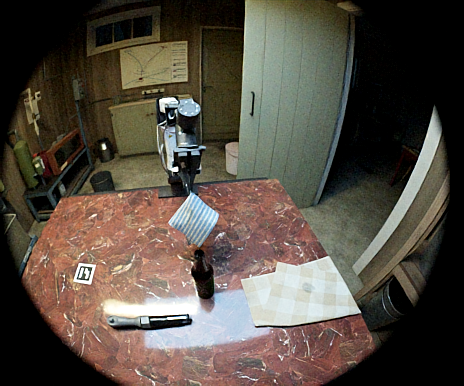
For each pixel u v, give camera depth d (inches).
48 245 22.18
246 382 11.25
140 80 95.25
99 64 81.35
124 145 104.24
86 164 103.69
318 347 13.69
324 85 47.08
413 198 28.87
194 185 37.99
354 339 13.31
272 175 64.30
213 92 115.19
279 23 35.58
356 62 110.10
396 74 114.79
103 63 81.90
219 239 27.57
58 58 65.71
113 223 28.73
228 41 95.26
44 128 68.70
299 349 13.93
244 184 39.46
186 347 14.51
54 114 76.77
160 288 20.38
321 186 72.39
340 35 36.79
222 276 22.46
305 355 13.18
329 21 34.21
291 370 11.92
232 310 18.60
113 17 65.07
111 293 18.56
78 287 17.93
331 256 55.67
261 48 39.99
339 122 56.25
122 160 108.90
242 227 29.67
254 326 16.86
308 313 17.20
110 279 20.21
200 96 110.60
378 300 27.54
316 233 64.79
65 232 25.38
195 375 11.82
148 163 105.40
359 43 96.67
